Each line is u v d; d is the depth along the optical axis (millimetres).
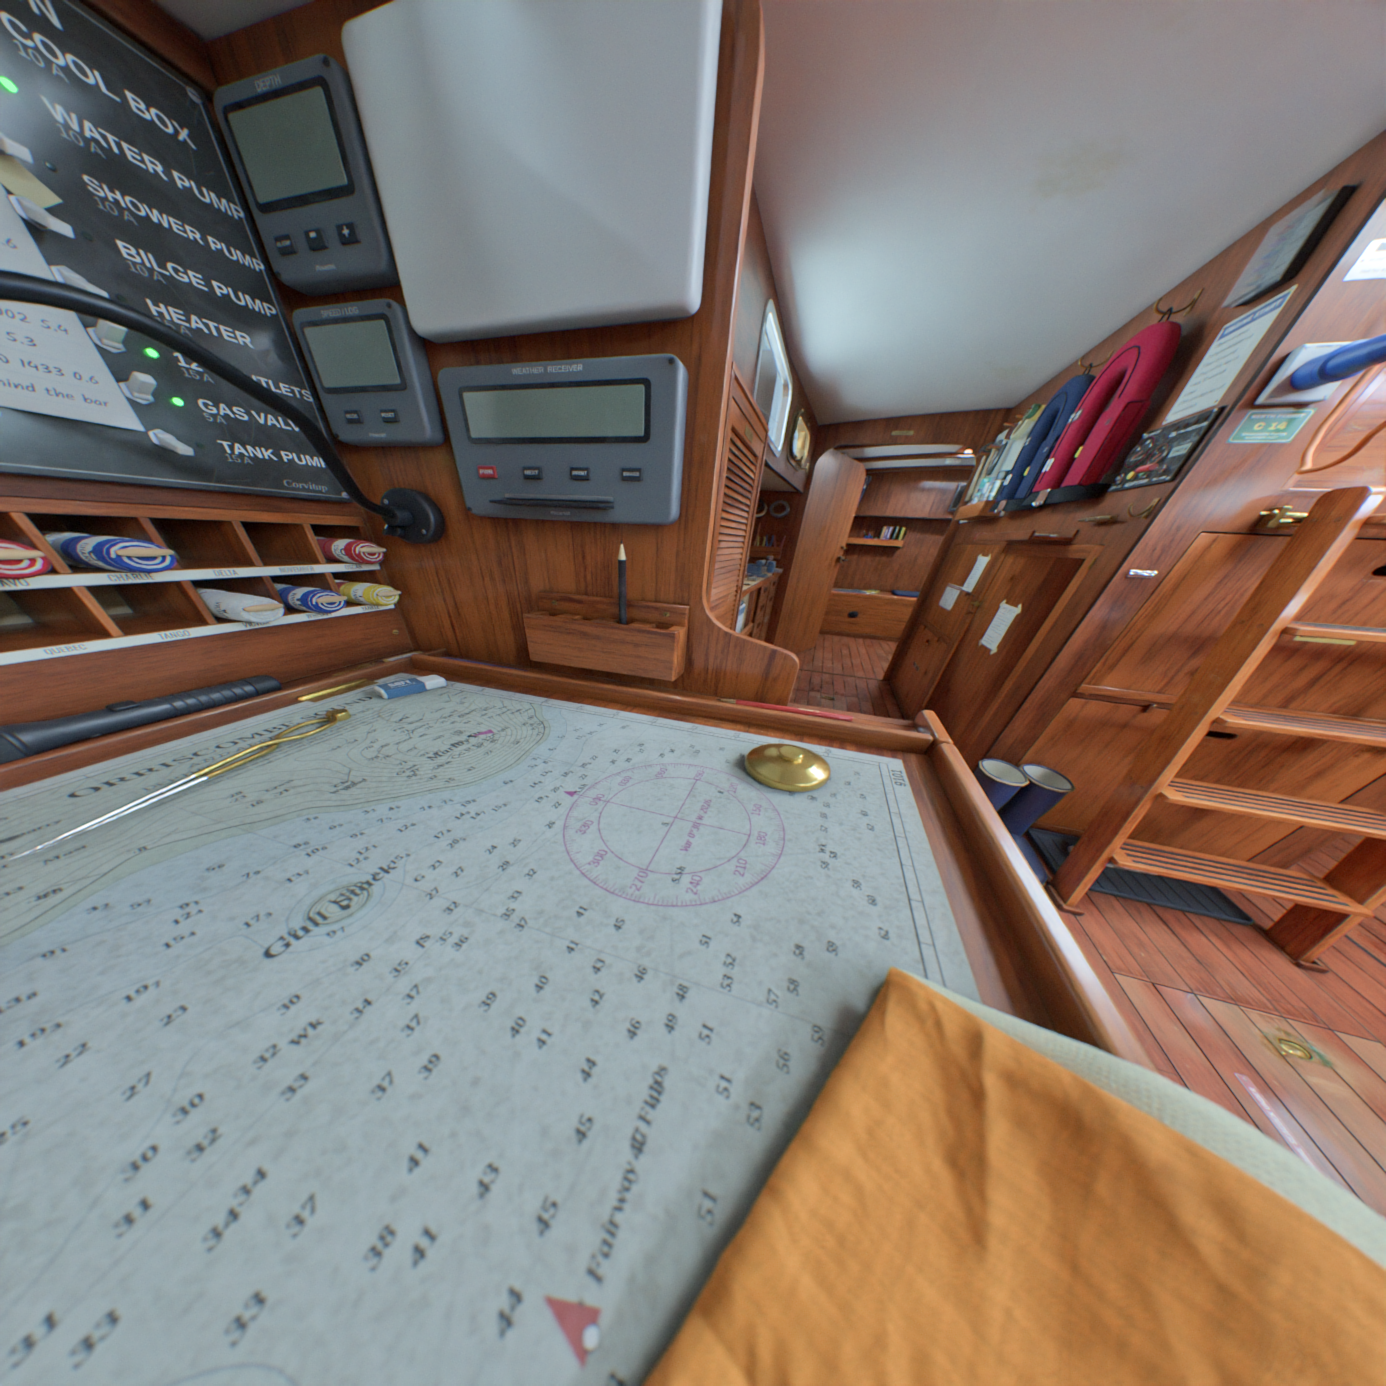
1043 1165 98
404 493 369
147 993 134
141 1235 89
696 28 179
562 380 280
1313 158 669
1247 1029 809
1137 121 612
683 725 344
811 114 592
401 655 479
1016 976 155
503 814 226
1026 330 1211
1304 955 943
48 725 252
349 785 244
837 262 905
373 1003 134
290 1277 85
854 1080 113
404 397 319
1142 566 905
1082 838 1064
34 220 215
